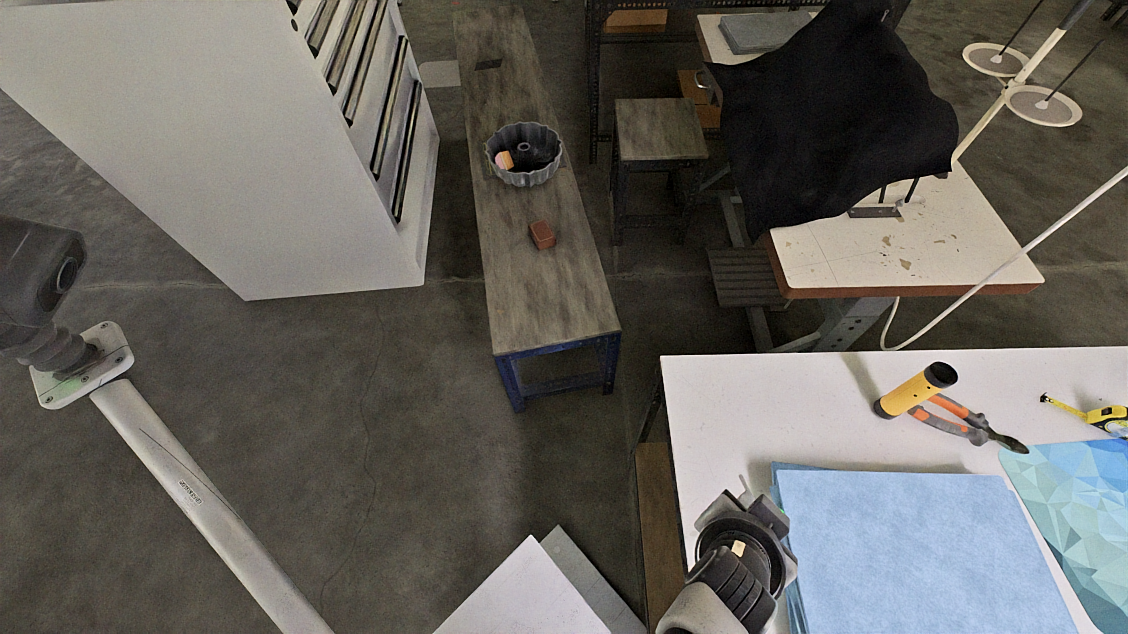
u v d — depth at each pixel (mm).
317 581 1306
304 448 1519
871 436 757
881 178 939
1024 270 944
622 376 1649
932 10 3141
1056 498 700
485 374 1660
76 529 1391
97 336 379
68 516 1412
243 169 1332
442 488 1443
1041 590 589
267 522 1394
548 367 1672
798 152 1127
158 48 1040
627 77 2730
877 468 729
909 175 937
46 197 2214
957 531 629
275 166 1334
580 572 1299
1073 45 2864
